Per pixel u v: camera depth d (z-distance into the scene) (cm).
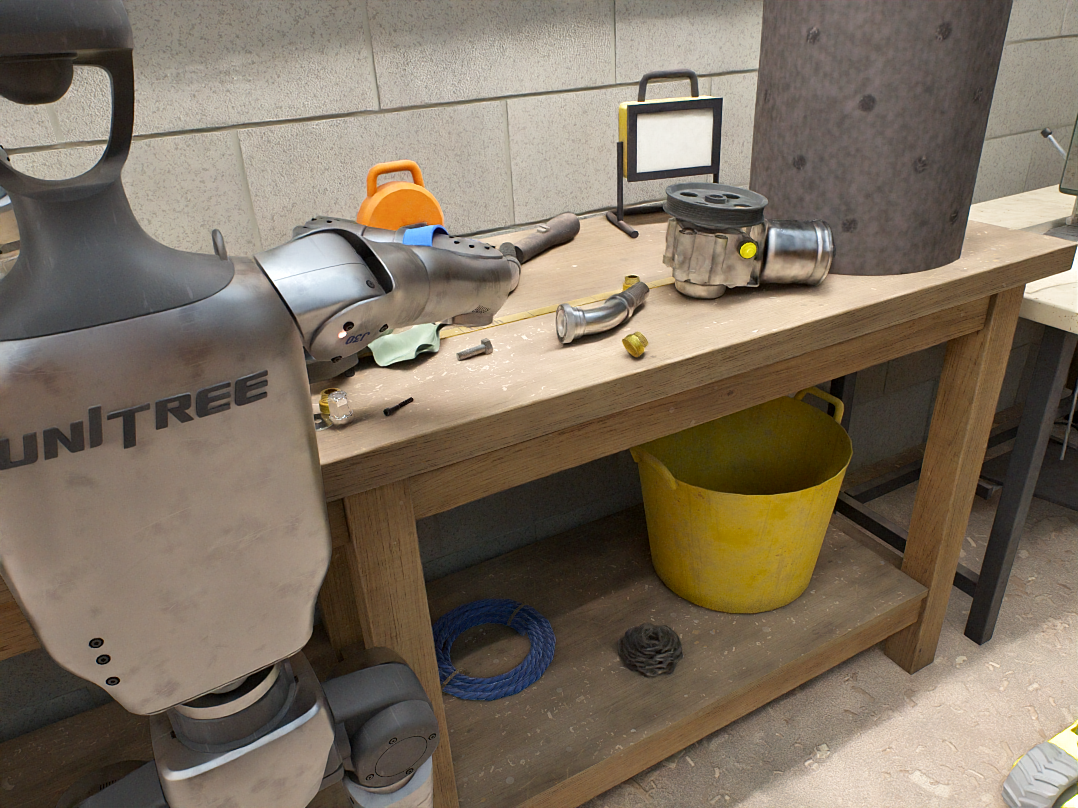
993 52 99.1
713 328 94.7
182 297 44.5
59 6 36.3
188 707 57.8
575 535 168.0
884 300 100.8
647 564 158.1
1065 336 131.3
